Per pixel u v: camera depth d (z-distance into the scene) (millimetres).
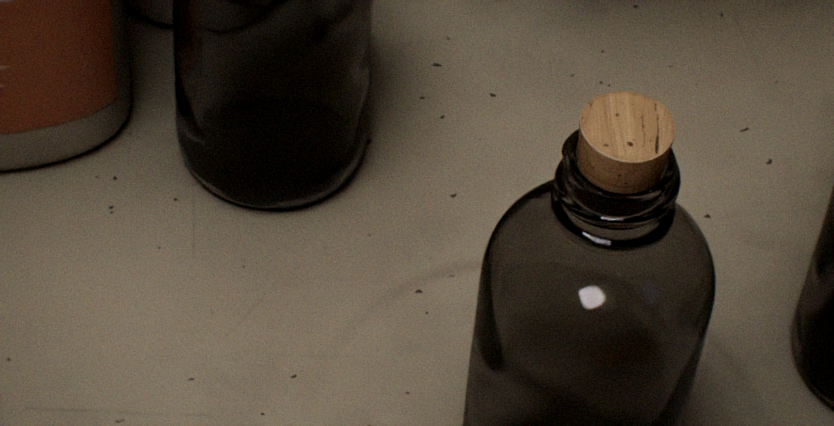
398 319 457
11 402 438
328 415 441
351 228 472
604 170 355
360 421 440
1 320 451
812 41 515
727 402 448
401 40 508
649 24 516
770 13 521
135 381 443
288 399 443
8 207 470
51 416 437
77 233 467
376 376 447
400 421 441
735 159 490
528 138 491
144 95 493
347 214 474
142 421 437
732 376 452
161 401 441
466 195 479
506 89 500
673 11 519
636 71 506
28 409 438
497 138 491
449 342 454
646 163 353
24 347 447
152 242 466
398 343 453
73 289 457
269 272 463
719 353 456
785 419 446
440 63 504
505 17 515
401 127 491
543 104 498
